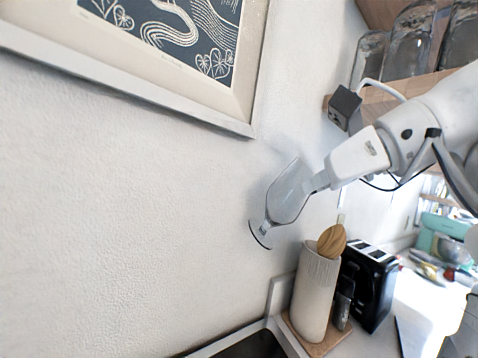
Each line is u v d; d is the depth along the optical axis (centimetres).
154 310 32.7
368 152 20.8
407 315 69.5
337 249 42.6
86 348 27.3
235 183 38.4
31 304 22.7
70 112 21.8
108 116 23.9
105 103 23.5
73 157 22.6
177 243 33.0
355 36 55.8
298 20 40.8
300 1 40.1
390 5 50.6
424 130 22.0
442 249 139.7
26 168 20.5
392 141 24.5
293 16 39.7
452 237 138.1
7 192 19.9
